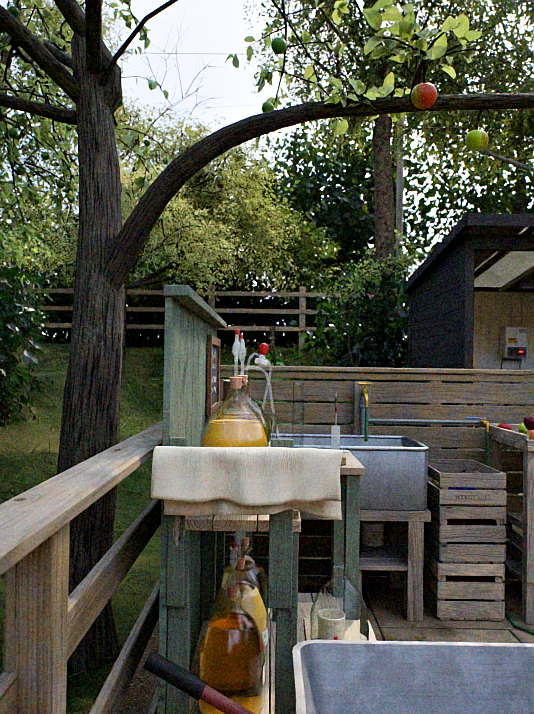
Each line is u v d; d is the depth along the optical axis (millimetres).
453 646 1344
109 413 2614
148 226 2575
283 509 1405
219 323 2395
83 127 2731
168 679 1300
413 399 3555
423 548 2947
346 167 20570
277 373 3562
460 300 6514
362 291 10791
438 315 7410
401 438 3439
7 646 860
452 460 3418
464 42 1674
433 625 2903
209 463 1353
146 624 1786
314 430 3556
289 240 14850
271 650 1960
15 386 6942
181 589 1432
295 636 1445
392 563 2994
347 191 20317
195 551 2015
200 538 2169
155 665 1304
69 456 2575
